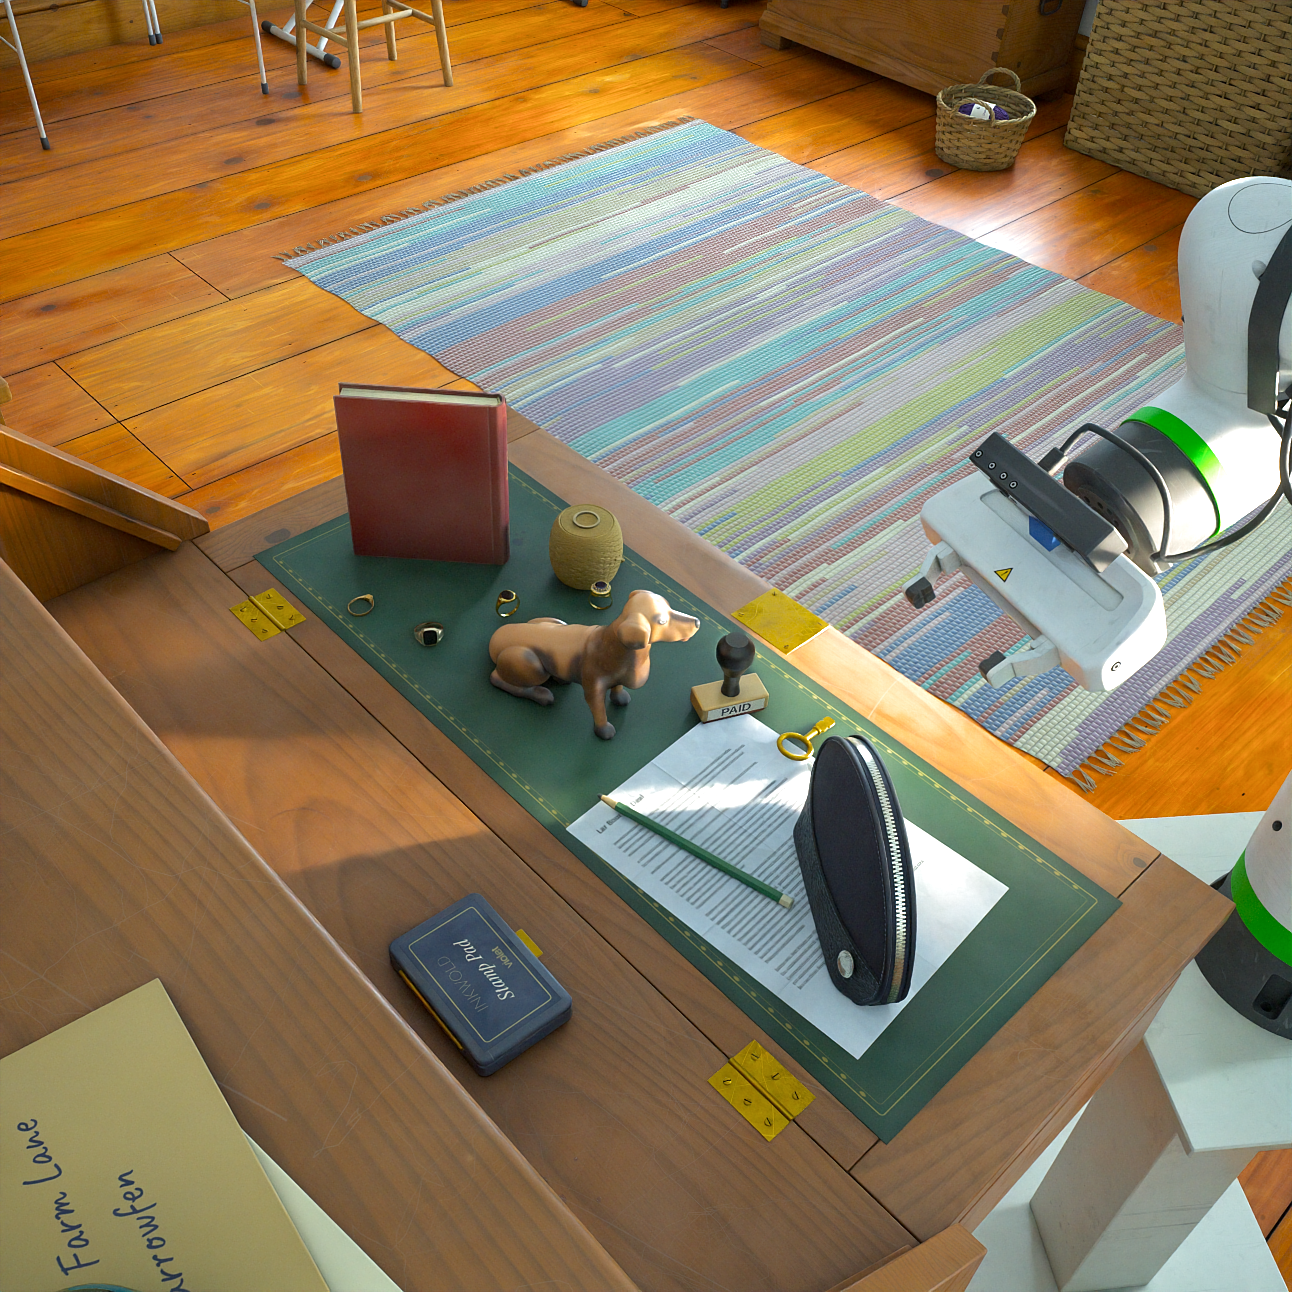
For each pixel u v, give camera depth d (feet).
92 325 8.936
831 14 12.903
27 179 10.532
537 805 2.831
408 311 9.246
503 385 8.603
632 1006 2.485
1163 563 2.862
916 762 2.979
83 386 8.385
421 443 3.161
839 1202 2.228
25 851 1.567
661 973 2.541
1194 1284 4.548
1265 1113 3.045
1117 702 6.688
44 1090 1.331
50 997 1.426
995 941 2.631
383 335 9.024
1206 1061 3.137
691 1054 2.417
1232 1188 4.808
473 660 3.152
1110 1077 4.046
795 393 8.696
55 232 9.894
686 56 13.309
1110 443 2.939
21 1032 1.395
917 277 9.990
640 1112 2.329
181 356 8.702
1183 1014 3.229
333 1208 1.274
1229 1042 3.178
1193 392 2.898
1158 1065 3.123
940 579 7.346
